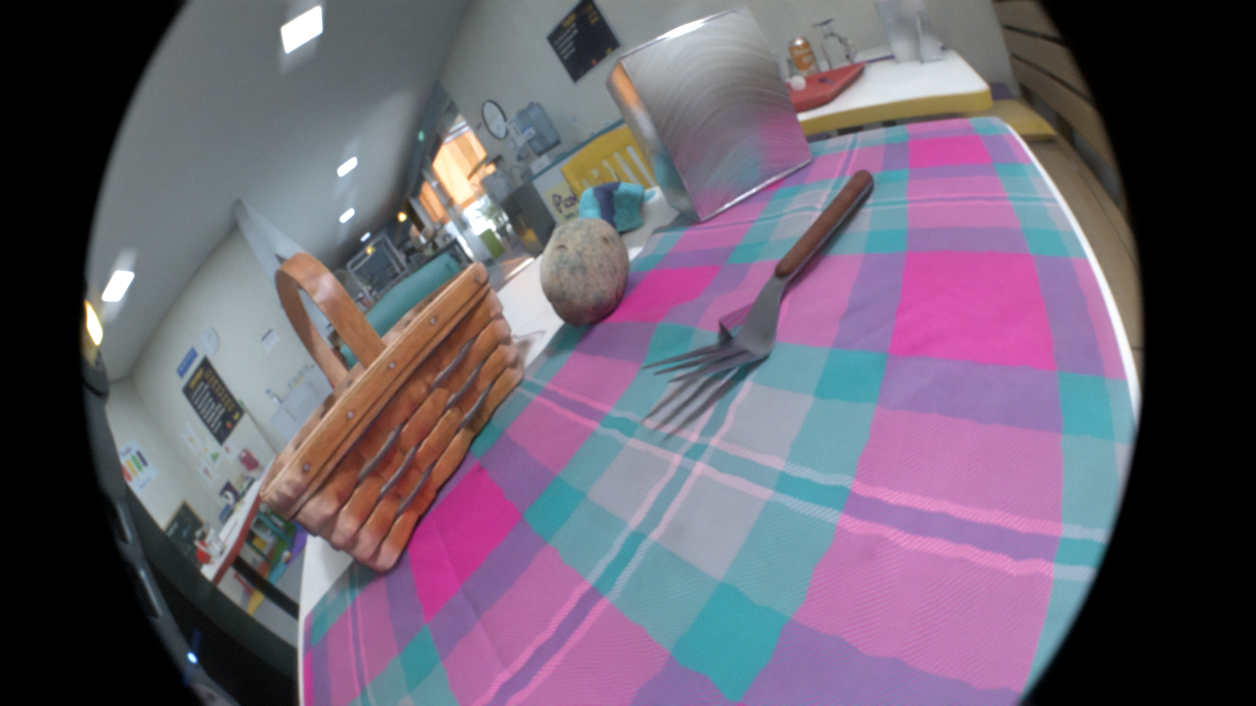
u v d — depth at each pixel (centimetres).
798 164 27.6
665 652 7.5
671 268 25.8
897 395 9.2
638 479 12.9
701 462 11.9
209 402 224.6
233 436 244.8
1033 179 9.6
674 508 11.1
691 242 27.6
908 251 13.2
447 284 25.4
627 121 33.0
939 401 8.0
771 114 25.5
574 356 23.1
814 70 71.6
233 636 17.7
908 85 34.1
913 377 9.2
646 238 34.5
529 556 12.4
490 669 8.9
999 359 7.1
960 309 9.4
